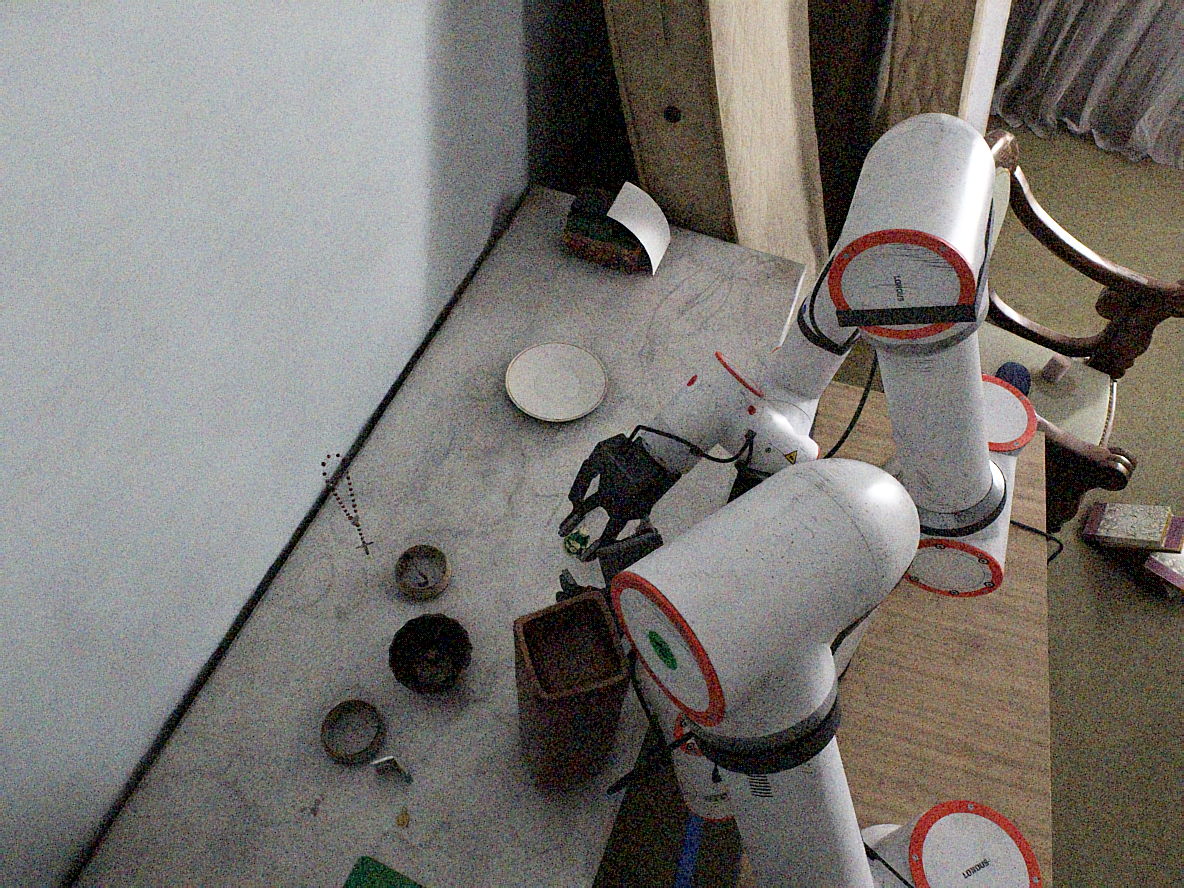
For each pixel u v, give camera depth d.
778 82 1.696
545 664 0.808
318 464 1.222
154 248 0.780
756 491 0.610
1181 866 1.780
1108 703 1.965
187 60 0.743
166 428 0.879
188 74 0.749
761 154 1.635
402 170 1.169
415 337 1.395
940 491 0.929
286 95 0.884
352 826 1.003
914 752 1.043
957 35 1.875
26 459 0.721
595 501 1.124
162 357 0.838
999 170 1.684
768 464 1.078
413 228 1.258
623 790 1.040
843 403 1.334
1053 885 1.749
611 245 1.477
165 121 0.742
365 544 1.045
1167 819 1.830
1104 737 1.921
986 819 0.801
